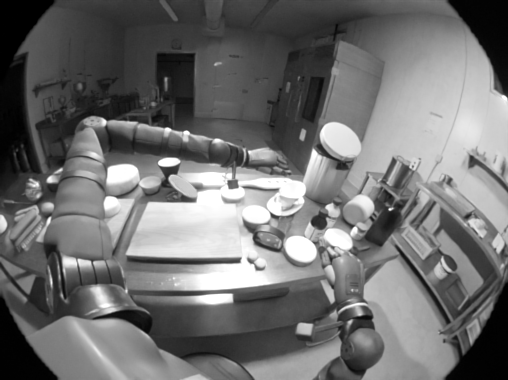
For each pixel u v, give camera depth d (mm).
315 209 815
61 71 1981
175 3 2699
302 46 4693
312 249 570
